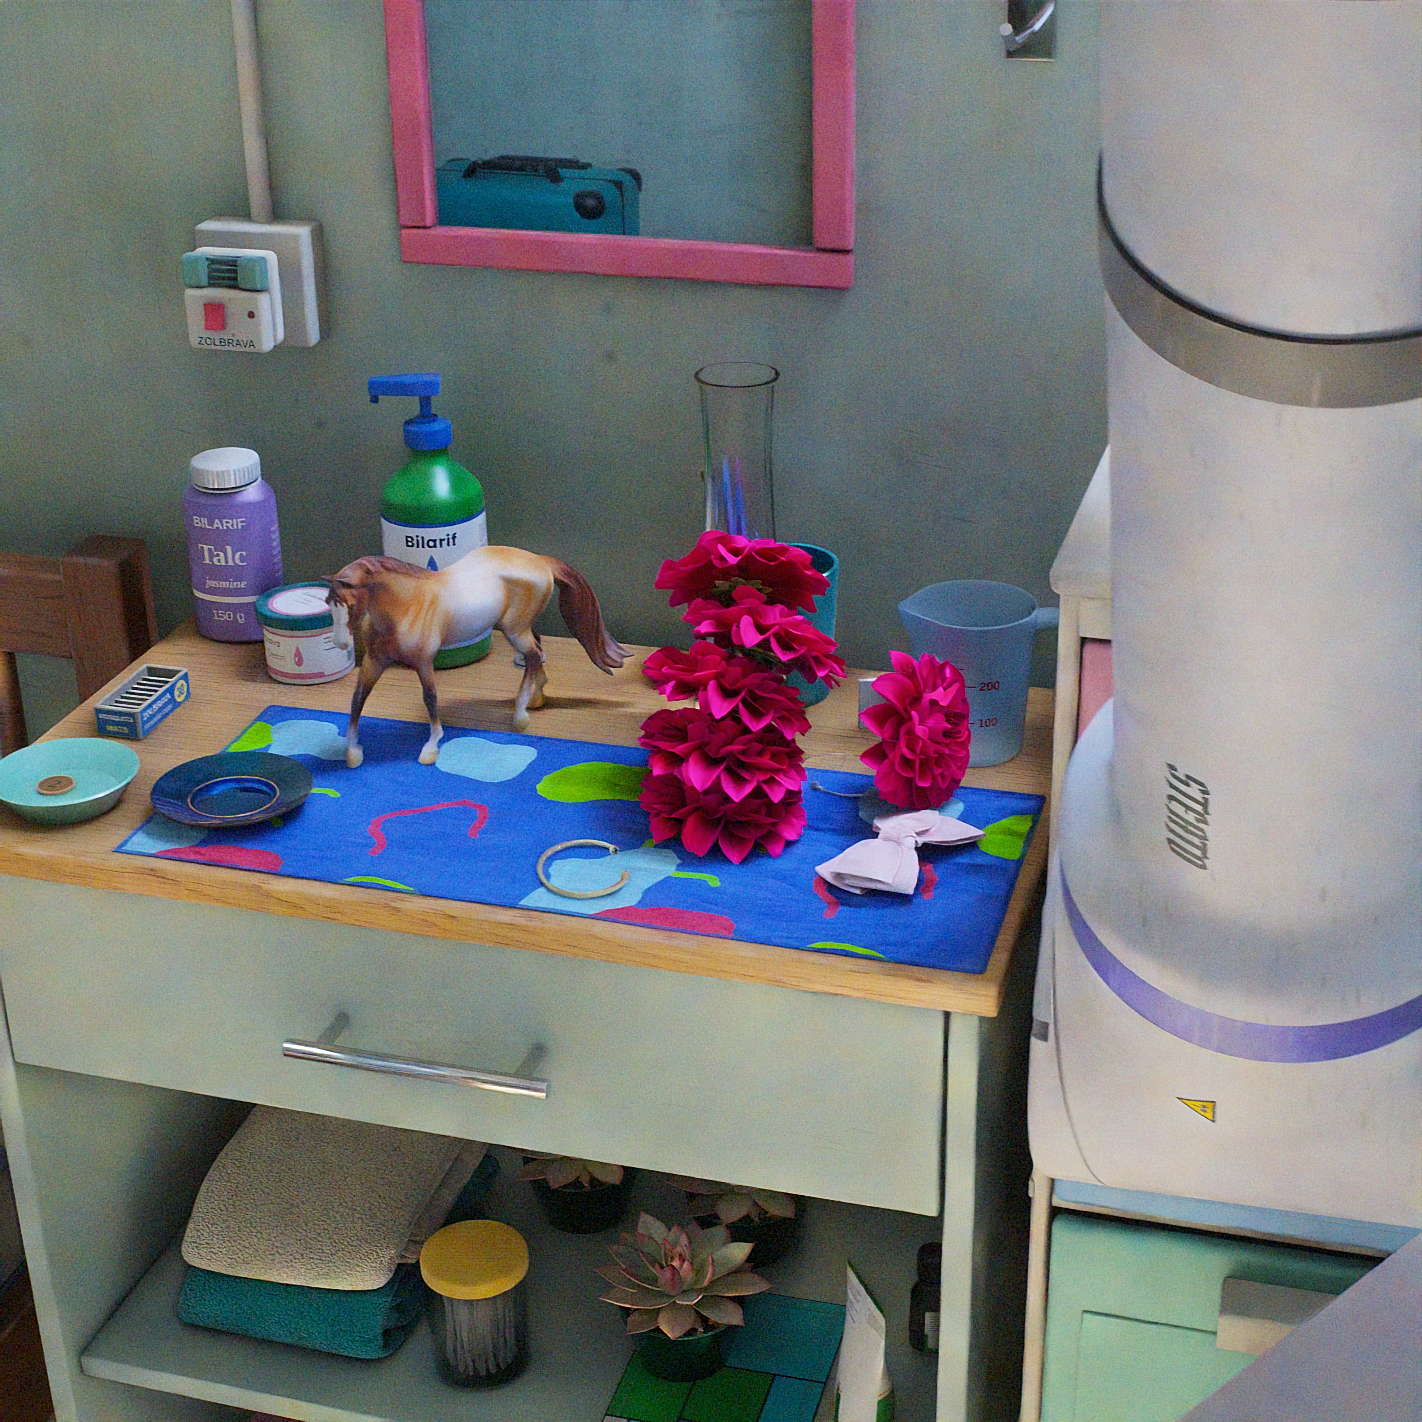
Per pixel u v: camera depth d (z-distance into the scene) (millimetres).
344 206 1688
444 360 1716
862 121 1557
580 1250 1802
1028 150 1533
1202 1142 886
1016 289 1574
